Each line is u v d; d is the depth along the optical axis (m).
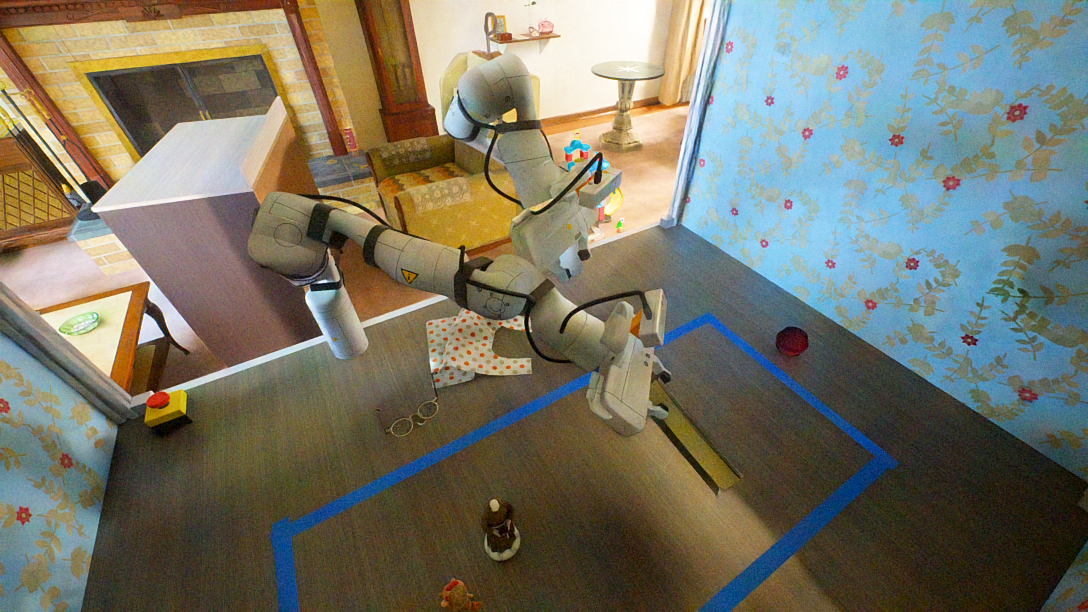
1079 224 0.758
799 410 1.005
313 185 2.377
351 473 0.892
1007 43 0.758
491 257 2.706
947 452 0.922
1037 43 0.728
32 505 0.699
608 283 1.370
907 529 0.804
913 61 0.880
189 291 1.709
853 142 1.030
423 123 3.657
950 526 0.807
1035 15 0.719
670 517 0.823
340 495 0.857
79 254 2.749
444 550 0.780
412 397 1.037
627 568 0.757
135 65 2.406
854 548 0.780
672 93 4.840
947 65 0.837
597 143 4.154
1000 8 0.751
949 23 0.814
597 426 0.975
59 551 0.714
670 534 0.799
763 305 1.287
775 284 1.363
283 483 0.875
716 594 0.726
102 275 2.578
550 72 4.239
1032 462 0.904
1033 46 0.733
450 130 0.867
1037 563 0.759
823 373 1.089
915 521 0.815
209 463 0.909
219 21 2.492
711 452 0.607
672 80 4.752
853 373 1.088
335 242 0.628
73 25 2.222
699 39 4.573
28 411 0.761
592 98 4.654
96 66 2.332
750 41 1.162
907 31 0.871
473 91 0.571
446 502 0.846
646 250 1.511
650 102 5.073
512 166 0.630
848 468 0.896
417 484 0.873
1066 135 0.736
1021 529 0.802
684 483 0.873
